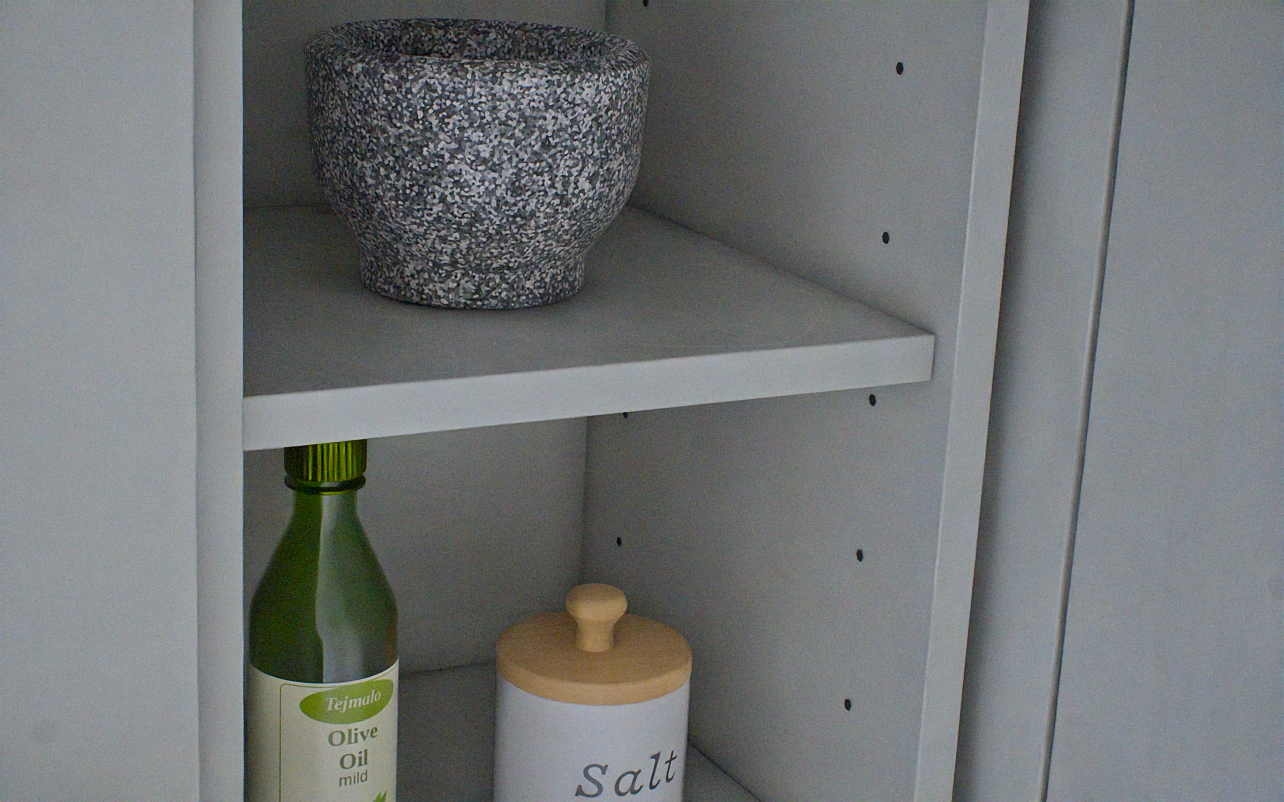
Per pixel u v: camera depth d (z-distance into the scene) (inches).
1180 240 29.48
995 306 32.22
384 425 28.80
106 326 25.44
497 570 43.11
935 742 34.00
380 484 41.45
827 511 35.63
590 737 34.76
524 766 35.31
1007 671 33.76
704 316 32.84
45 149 24.57
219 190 26.44
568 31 34.77
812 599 36.28
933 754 34.05
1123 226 30.47
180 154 25.28
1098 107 30.71
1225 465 29.11
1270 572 28.54
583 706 34.62
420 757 39.33
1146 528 30.61
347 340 30.63
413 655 42.78
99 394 25.63
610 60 31.78
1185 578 30.00
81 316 25.28
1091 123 30.87
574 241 32.60
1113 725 31.63
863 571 34.84
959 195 31.72
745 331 32.11
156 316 25.68
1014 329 32.84
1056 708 32.79
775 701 37.64
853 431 34.74
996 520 33.66
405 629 42.54
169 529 26.48
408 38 34.68
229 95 26.17
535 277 32.69
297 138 38.86
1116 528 31.18
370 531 41.62
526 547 43.27
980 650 34.33
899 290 33.27
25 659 26.10
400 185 31.39
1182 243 29.45
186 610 26.86
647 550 41.34
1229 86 28.41
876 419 34.13
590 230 32.68
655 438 40.65
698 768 39.43
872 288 33.90
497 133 30.98
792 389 31.58
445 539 42.40
